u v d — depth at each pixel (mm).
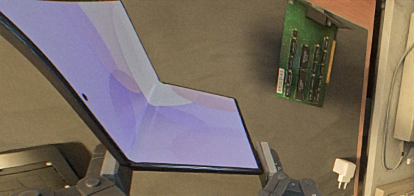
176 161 112
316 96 393
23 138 163
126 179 99
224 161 133
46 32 62
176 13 217
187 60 243
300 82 359
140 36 202
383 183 618
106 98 88
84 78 76
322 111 422
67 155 189
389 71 472
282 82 341
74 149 192
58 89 64
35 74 156
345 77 431
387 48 445
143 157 102
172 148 119
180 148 122
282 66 330
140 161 99
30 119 162
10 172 157
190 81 254
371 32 435
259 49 300
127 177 101
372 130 531
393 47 453
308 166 445
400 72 500
